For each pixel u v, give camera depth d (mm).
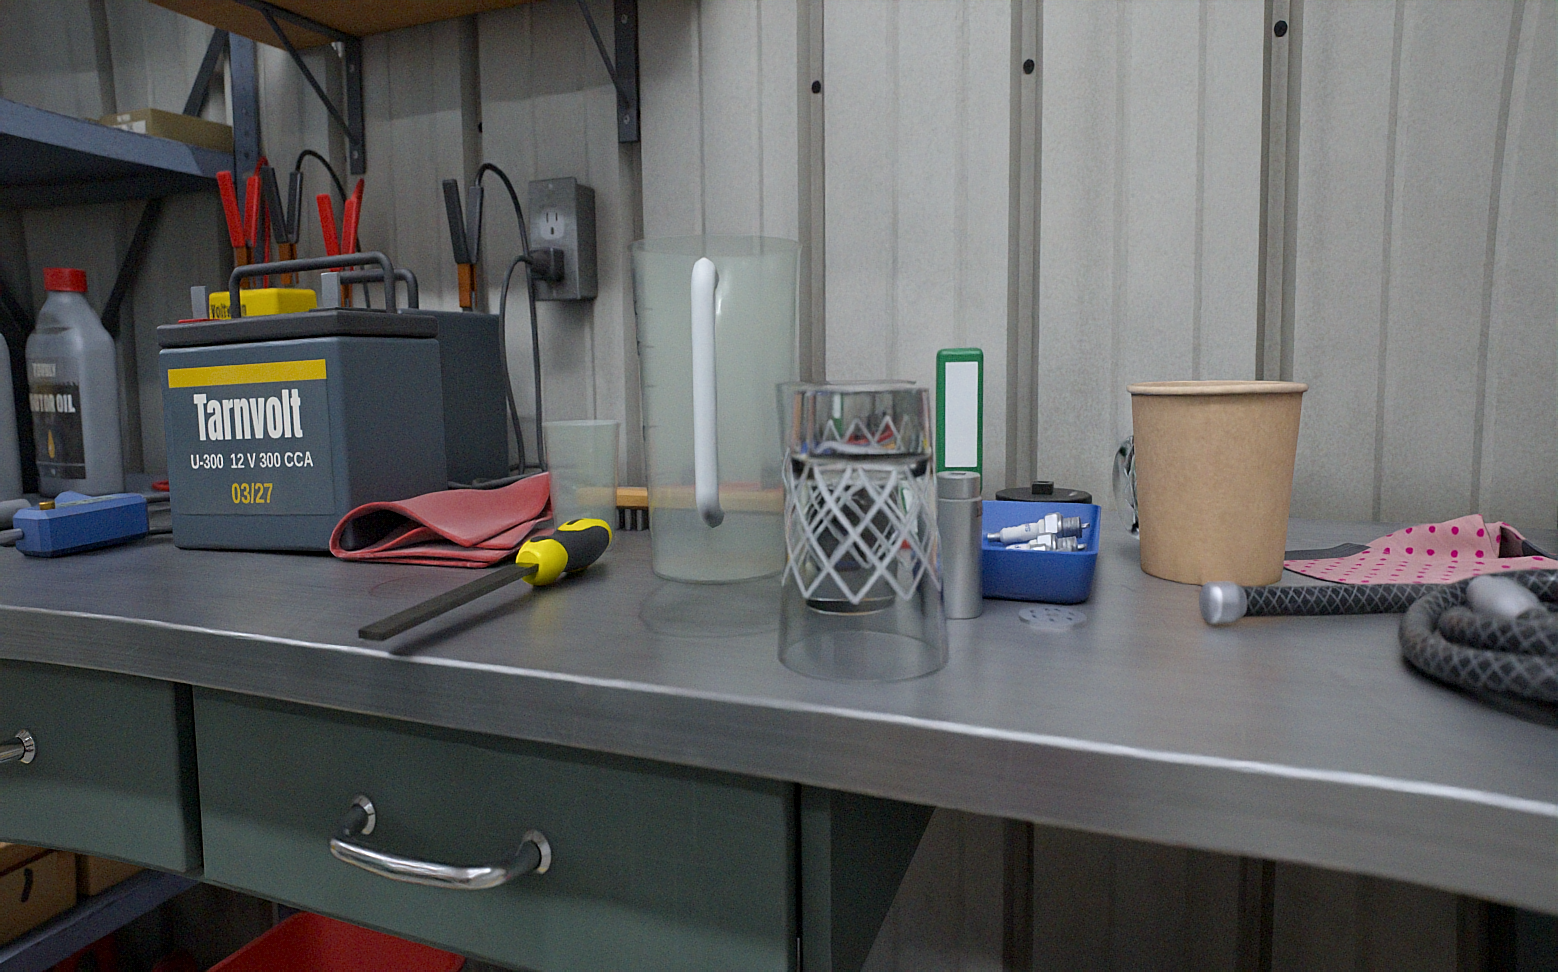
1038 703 416
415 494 832
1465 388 813
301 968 1164
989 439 969
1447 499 824
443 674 495
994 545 750
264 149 1318
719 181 1060
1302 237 850
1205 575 619
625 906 505
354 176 1258
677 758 446
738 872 477
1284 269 871
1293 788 347
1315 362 854
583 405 1152
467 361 1046
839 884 491
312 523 766
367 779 568
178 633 572
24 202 1484
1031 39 941
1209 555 616
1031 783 383
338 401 749
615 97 1101
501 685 482
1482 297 804
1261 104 853
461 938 550
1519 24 786
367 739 566
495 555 723
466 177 1193
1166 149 886
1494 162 795
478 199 1087
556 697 469
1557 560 629
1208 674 450
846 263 1012
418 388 837
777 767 426
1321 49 832
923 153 972
